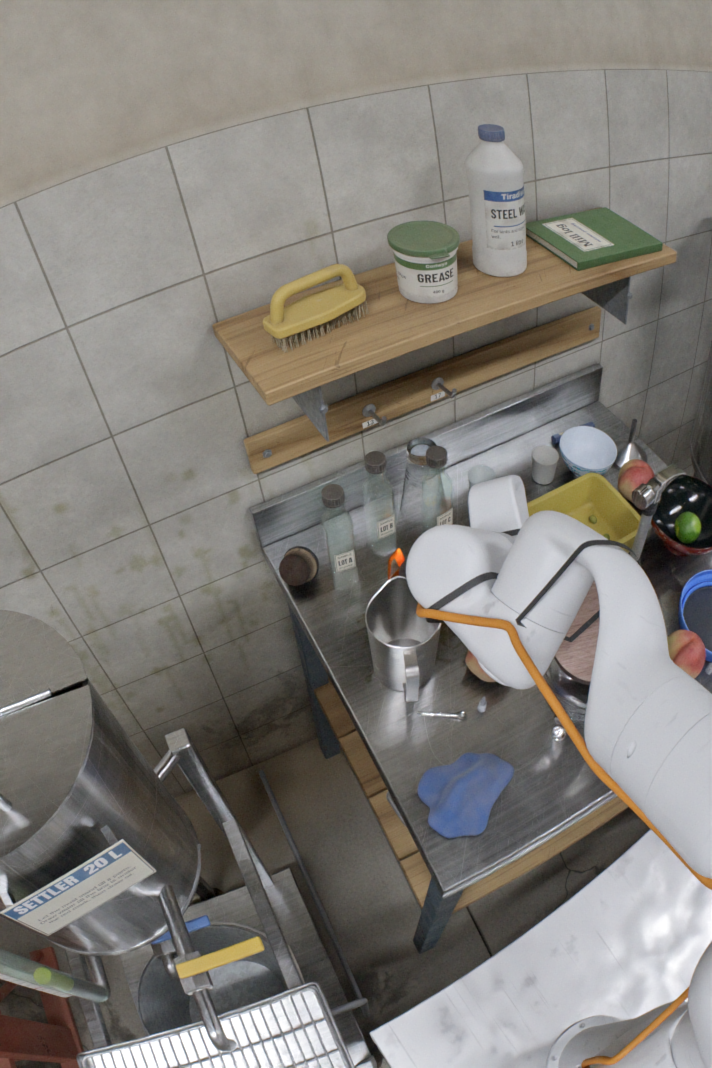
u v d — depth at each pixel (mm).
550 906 1440
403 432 1263
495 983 722
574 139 918
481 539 554
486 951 1422
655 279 1179
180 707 1636
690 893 692
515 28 761
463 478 1304
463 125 871
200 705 1656
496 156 791
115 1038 1502
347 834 1746
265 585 1432
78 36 674
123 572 1289
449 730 995
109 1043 920
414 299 919
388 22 736
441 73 804
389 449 1282
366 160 884
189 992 658
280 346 915
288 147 845
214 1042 617
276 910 1433
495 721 981
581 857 1494
